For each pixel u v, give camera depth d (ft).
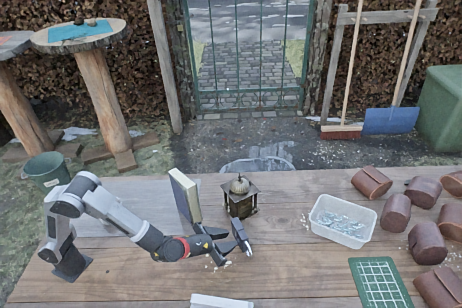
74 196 2.068
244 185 3.193
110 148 8.317
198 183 3.891
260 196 3.668
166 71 7.959
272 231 3.260
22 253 6.156
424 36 7.351
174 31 7.961
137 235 2.278
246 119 9.668
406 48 7.277
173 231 3.321
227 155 8.292
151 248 2.339
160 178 4.014
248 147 8.522
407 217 2.967
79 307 2.720
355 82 9.268
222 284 2.824
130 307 2.698
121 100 9.618
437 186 3.304
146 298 2.755
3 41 6.643
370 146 8.275
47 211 2.267
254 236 3.223
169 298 2.745
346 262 2.927
